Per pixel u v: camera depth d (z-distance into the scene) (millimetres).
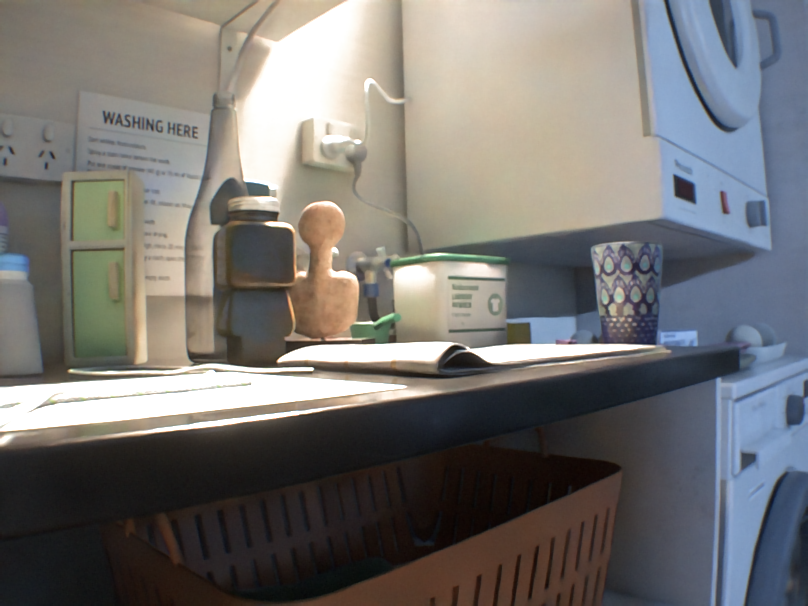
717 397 730
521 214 987
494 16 1018
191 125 875
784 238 1248
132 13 809
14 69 698
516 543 556
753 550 835
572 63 916
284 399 316
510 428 382
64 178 625
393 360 465
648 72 830
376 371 508
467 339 852
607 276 743
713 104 975
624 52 855
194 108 881
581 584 661
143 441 222
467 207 1065
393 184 1165
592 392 456
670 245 1133
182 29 865
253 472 255
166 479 228
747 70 1068
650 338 736
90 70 769
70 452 203
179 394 347
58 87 739
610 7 867
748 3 1133
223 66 910
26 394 346
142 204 694
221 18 884
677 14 891
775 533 844
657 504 781
